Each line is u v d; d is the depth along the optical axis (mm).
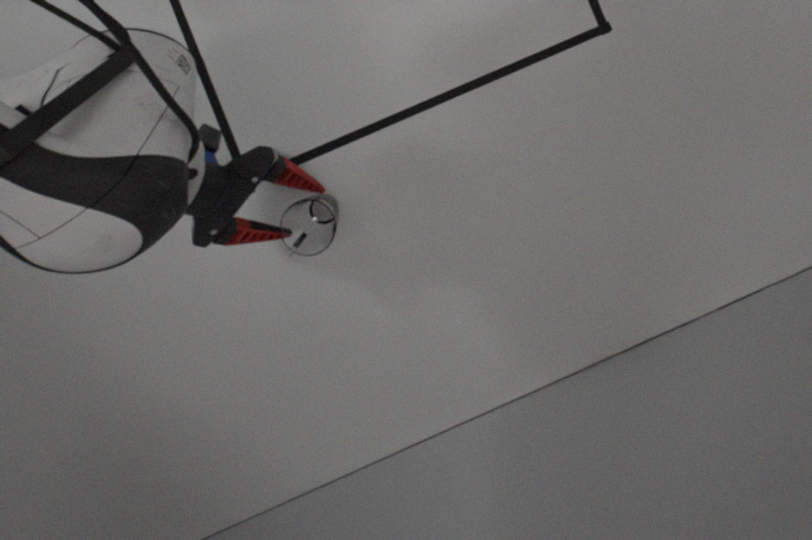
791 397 482
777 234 634
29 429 618
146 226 324
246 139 632
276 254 628
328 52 637
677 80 639
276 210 630
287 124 633
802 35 643
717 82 640
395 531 519
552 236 631
